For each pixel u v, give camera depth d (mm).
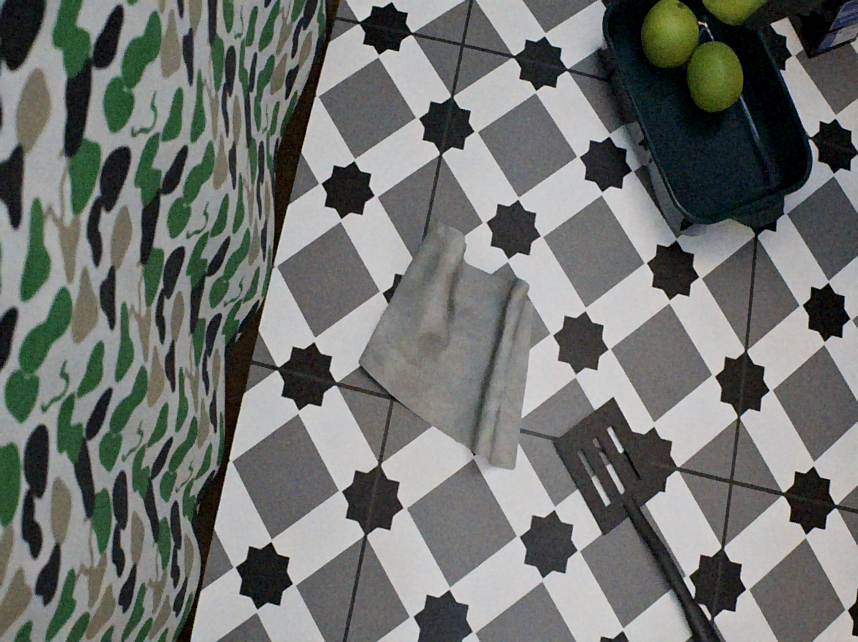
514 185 1022
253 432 962
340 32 1070
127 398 659
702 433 955
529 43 1063
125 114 559
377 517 941
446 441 957
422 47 1063
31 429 524
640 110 1034
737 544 927
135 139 586
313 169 1029
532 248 1004
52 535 555
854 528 927
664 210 989
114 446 672
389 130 1039
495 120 1040
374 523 939
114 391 632
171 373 757
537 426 960
